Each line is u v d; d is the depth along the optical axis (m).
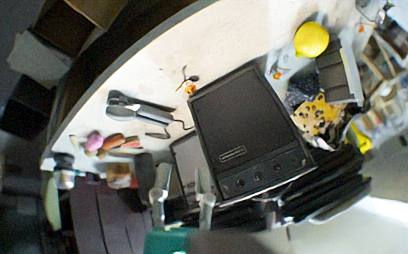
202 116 0.372
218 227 0.772
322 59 0.345
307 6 0.234
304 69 0.448
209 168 0.326
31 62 0.371
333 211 0.582
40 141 1.232
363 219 1.894
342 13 0.252
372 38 1.333
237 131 0.326
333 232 2.197
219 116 0.353
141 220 0.870
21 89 0.396
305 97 0.470
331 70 0.327
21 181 1.731
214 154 0.334
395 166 2.335
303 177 0.702
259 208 0.849
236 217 0.733
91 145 0.379
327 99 0.357
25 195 2.336
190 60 0.305
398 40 1.504
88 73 0.878
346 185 0.572
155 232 0.094
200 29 0.246
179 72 0.324
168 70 0.309
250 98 0.333
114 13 0.417
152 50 0.252
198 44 0.275
